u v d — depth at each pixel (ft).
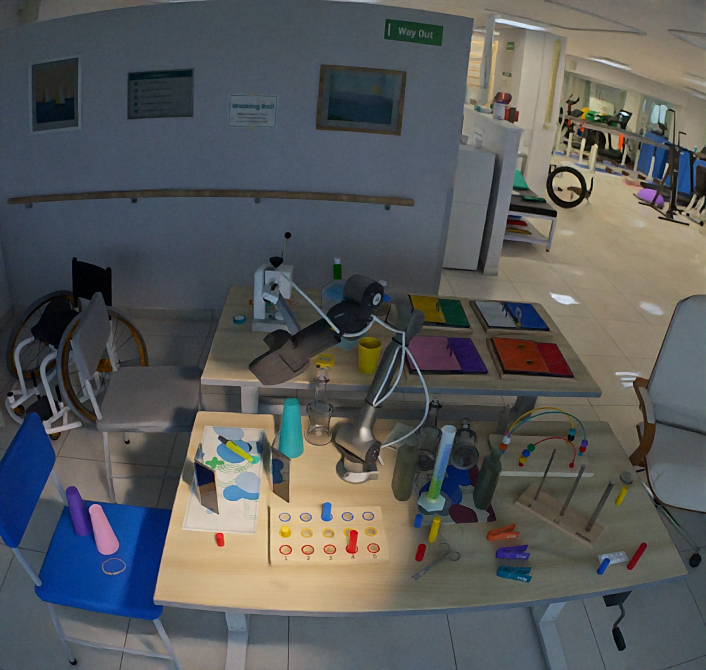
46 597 4.337
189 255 11.257
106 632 5.545
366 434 4.704
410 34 9.015
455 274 15.371
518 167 23.626
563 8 11.825
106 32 8.542
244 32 8.866
